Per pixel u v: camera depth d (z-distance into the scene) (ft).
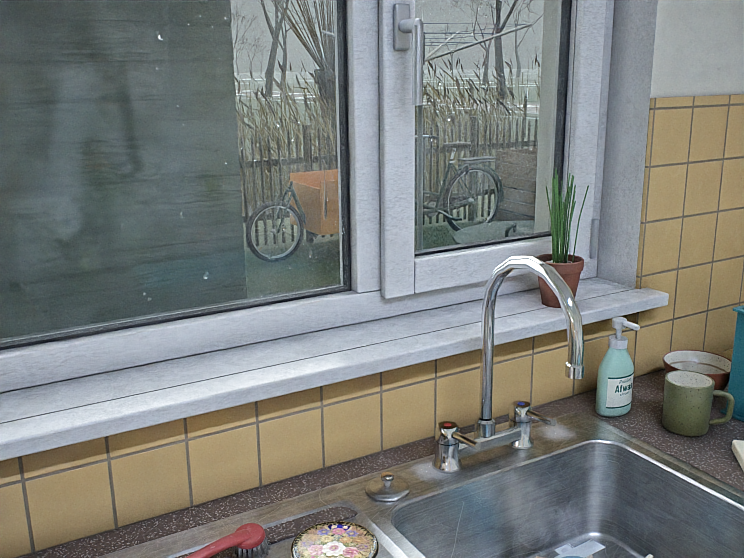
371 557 2.988
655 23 4.566
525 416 4.143
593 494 4.326
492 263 4.668
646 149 4.752
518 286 4.914
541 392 4.723
